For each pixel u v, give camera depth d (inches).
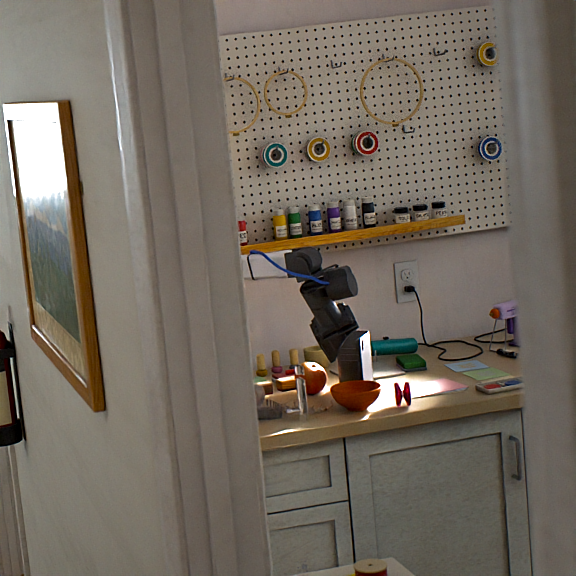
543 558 27.92
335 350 119.95
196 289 63.52
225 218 63.86
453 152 143.39
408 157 142.75
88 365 82.66
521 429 122.80
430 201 143.52
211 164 63.54
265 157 138.42
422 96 140.58
